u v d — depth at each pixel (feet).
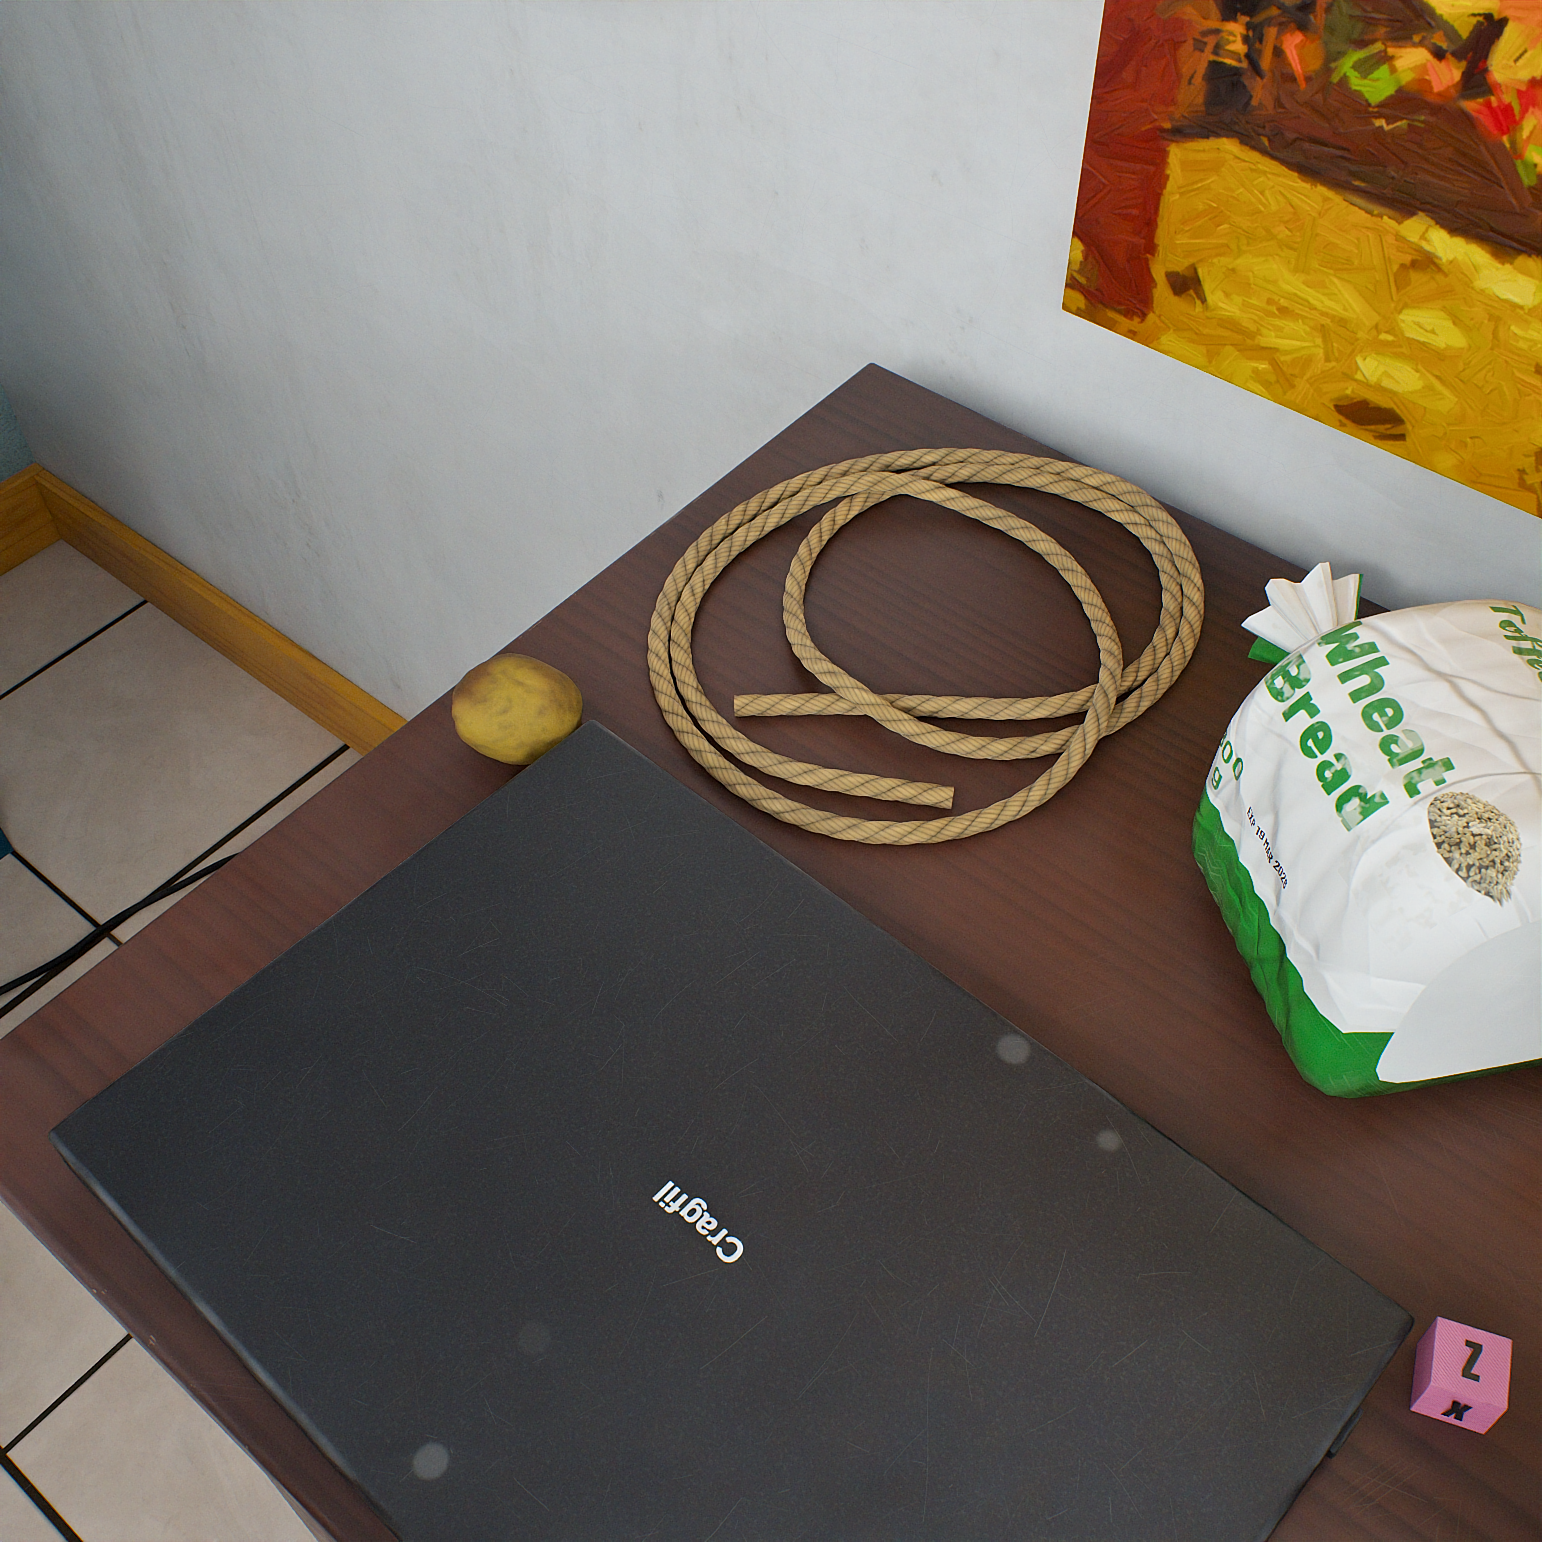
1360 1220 1.628
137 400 4.795
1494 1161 1.667
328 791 1.995
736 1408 1.444
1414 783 1.493
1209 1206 1.559
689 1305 1.504
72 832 5.051
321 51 3.155
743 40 2.444
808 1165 1.591
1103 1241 1.538
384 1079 1.656
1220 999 1.792
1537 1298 1.575
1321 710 1.582
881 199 2.457
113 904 4.876
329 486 4.303
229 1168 1.596
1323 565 1.835
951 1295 1.507
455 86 2.953
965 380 2.571
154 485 5.120
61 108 3.995
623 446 3.300
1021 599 2.192
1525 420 1.924
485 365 3.452
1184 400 2.317
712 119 2.585
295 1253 1.540
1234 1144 1.682
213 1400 1.529
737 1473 1.409
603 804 1.880
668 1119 1.624
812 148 2.485
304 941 1.764
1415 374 1.981
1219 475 2.357
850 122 2.406
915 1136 1.609
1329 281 1.980
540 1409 1.445
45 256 4.598
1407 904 1.457
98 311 4.589
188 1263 1.535
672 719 2.031
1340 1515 1.453
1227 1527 1.376
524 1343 1.483
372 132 3.207
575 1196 1.573
